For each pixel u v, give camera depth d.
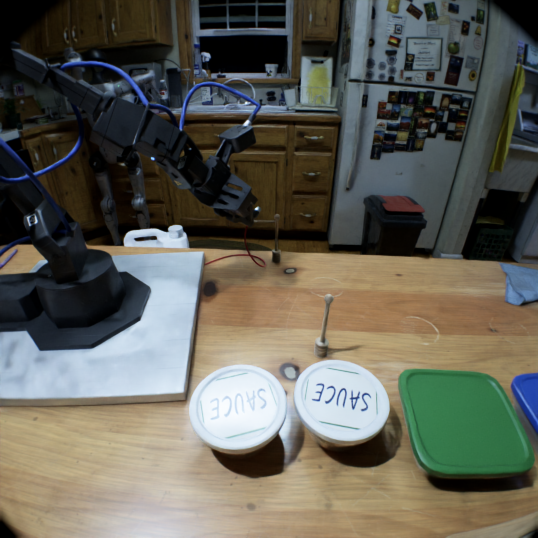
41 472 0.307
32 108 2.126
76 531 0.262
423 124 1.802
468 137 1.807
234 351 0.472
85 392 0.381
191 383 0.422
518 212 2.093
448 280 0.648
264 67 2.402
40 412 0.371
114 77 2.354
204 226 2.408
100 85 1.653
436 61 1.603
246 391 0.349
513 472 0.276
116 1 1.792
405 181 2.009
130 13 1.848
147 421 0.372
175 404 0.394
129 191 2.231
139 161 2.017
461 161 1.900
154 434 0.358
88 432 0.354
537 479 0.302
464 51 1.555
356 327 0.522
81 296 0.445
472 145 1.767
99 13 1.830
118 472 0.317
